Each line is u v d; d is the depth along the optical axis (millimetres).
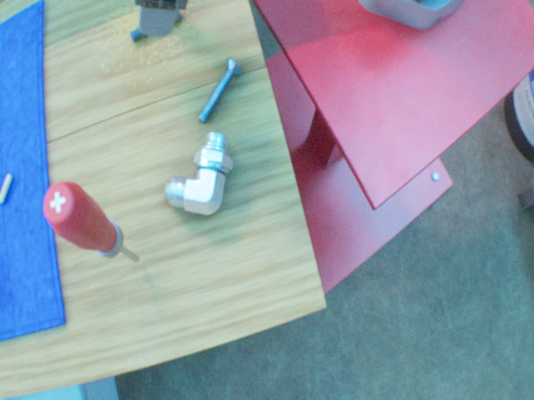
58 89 477
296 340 1172
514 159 1286
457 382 1138
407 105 539
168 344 417
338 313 1187
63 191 247
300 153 1271
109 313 423
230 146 460
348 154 524
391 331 1175
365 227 1224
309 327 1179
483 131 1305
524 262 1211
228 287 429
